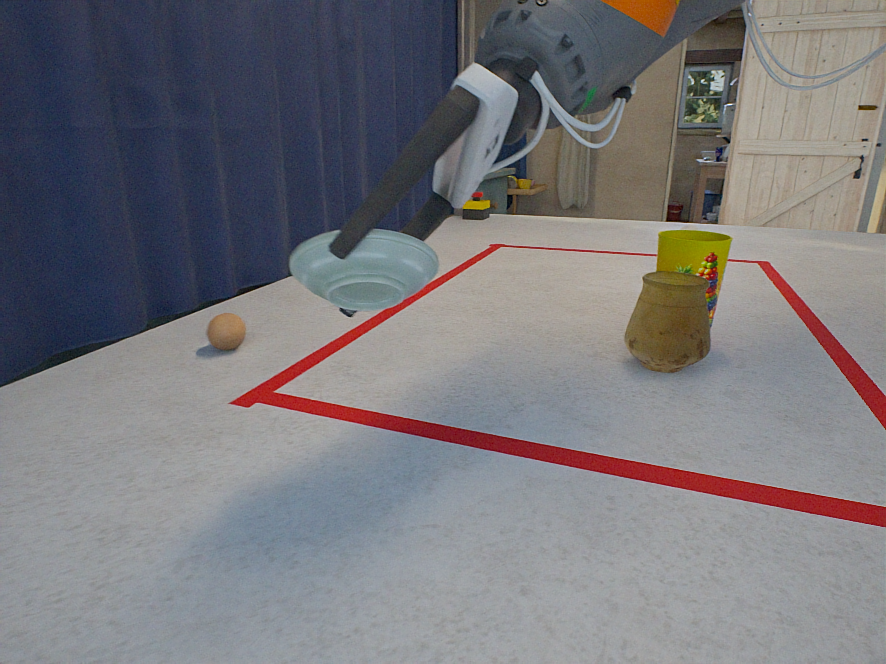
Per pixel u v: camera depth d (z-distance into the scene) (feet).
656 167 9.518
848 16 11.051
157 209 2.330
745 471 1.267
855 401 1.596
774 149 12.461
